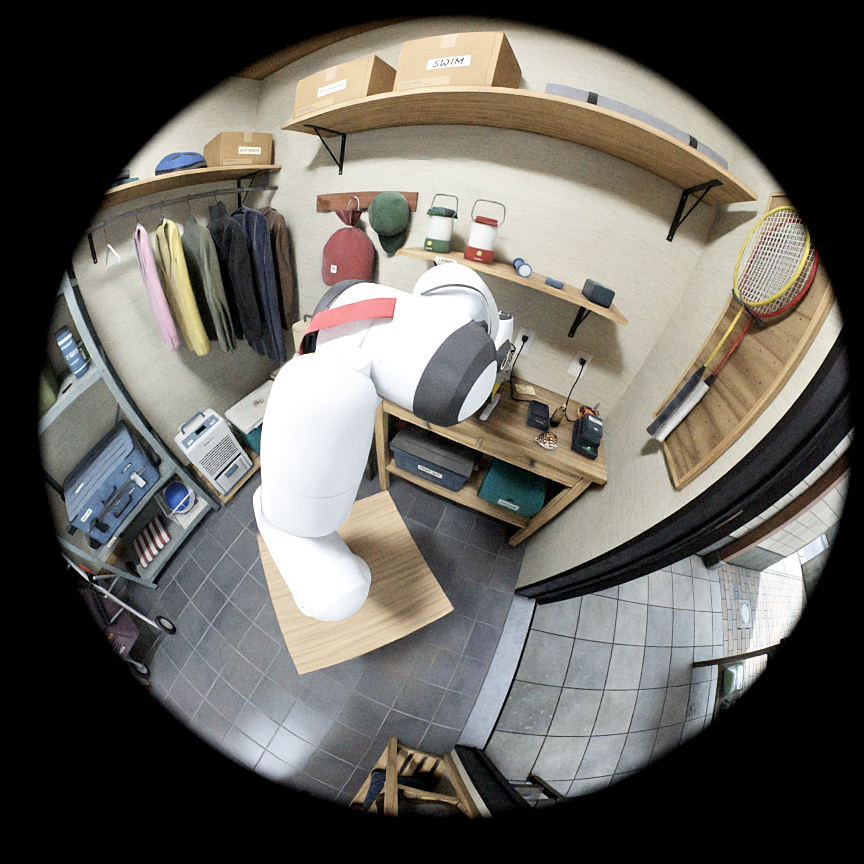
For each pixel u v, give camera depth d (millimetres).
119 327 519
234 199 785
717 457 337
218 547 962
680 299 600
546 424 848
